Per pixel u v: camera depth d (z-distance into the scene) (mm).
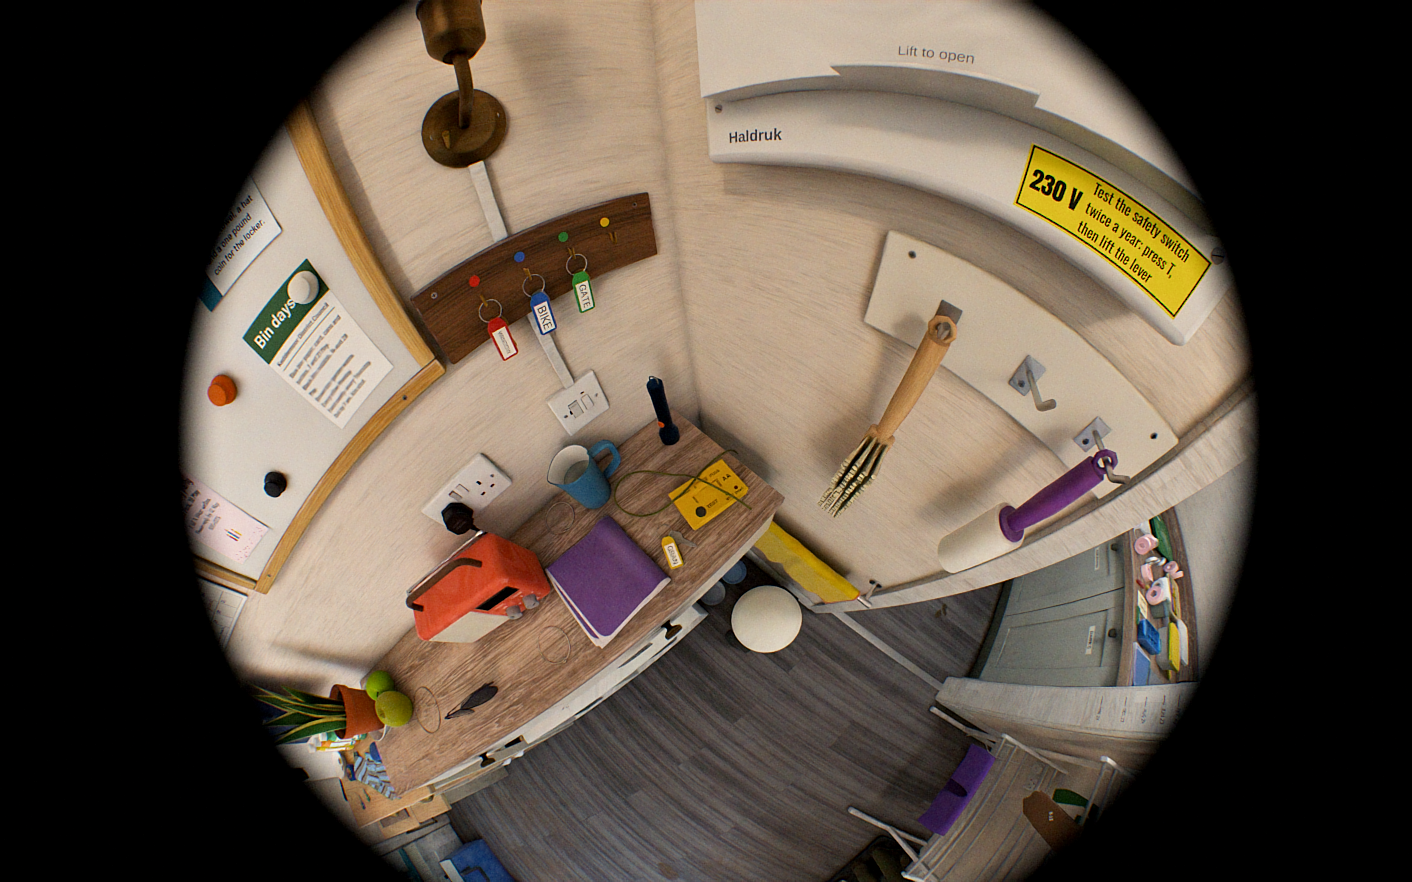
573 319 317
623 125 175
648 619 341
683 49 99
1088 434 90
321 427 91
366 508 166
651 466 498
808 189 180
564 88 102
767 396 442
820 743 695
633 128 184
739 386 483
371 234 73
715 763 670
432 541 277
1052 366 103
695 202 273
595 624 324
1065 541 133
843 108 74
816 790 528
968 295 135
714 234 294
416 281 137
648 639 409
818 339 299
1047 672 313
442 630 203
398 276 118
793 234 228
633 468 497
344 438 120
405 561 237
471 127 75
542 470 414
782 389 404
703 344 479
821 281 246
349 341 97
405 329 143
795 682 908
